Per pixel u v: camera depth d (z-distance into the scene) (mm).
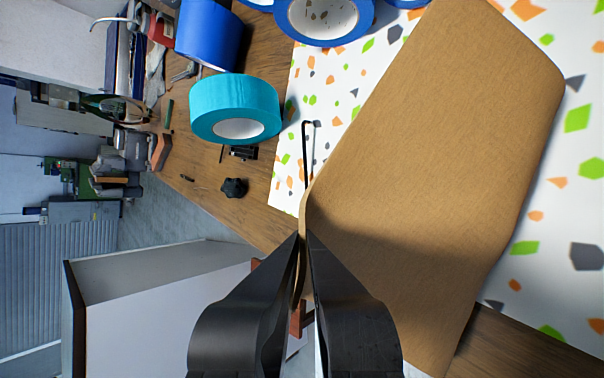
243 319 65
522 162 144
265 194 406
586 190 160
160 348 853
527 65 134
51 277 5153
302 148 316
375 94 130
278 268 97
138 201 4419
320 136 321
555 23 171
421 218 147
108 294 883
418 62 129
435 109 134
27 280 4891
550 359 171
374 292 159
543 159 174
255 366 60
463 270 158
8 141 4301
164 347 863
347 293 80
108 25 1432
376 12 267
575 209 163
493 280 193
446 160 139
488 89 134
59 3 1266
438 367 166
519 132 140
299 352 1486
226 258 1387
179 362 895
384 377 58
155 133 863
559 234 168
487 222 150
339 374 59
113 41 1204
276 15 251
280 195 377
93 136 5145
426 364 163
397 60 129
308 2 281
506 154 141
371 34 271
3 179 4365
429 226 149
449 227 149
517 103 137
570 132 165
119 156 822
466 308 166
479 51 131
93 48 1409
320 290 83
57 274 5214
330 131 310
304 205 130
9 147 4327
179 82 701
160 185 3506
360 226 148
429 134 136
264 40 414
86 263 1572
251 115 306
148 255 1707
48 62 1293
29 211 4465
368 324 62
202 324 64
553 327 169
